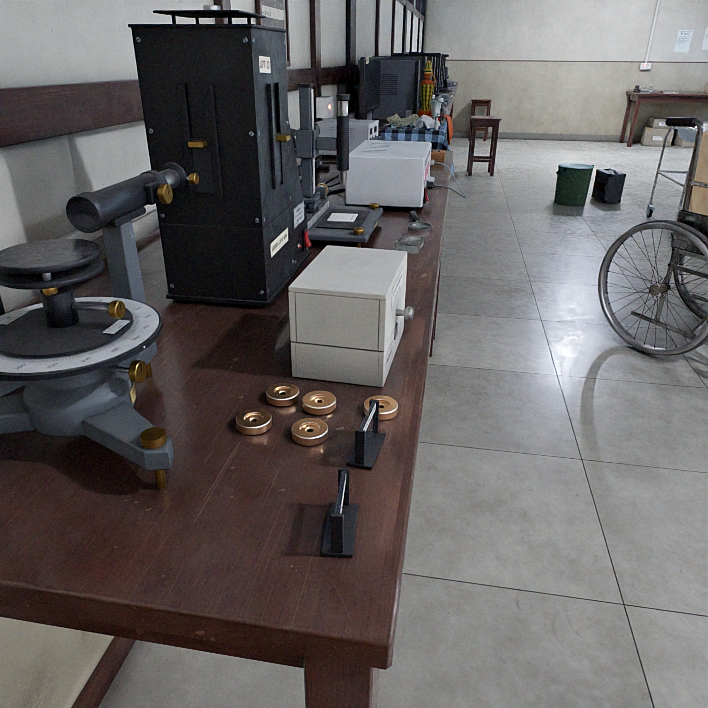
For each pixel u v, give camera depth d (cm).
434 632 138.7
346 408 66.3
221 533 48.8
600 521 172.4
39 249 53.2
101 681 122.4
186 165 83.5
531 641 136.8
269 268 91.4
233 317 89.2
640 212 520.3
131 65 124.1
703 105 916.4
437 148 309.7
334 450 59.2
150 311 60.2
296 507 51.7
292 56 239.4
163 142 83.3
